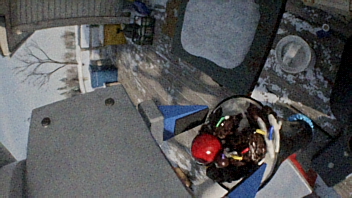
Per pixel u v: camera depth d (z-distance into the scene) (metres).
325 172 0.223
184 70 1.785
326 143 0.242
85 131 0.072
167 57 2.001
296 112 0.293
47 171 0.051
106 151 0.066
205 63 0.739
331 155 0.213
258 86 0.359
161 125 0.105
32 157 0.053
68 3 1.893
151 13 2.101
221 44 0.600
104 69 3.812
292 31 0.259
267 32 0.468
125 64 3.376
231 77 0.640
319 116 0.251
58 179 0.050
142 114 0.104
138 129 0.079
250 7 0.474
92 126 0.076
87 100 0.090
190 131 1.934
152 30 2.120
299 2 0.225
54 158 0.057
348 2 0.119
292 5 0.239
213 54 0.644
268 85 0.337
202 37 0.678
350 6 0.119
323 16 0.197
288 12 0.252
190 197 0.056
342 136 0.194
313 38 0.228
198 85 1.655
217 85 1.450
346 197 0.195
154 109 0.106
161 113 0.104
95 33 4.128
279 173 0.371
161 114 0.103
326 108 0.236
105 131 0.075
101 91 0.098
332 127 0.229
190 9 0.689
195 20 0.685
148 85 2.606
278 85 0.316
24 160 0.051
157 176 0.062
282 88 0.310
